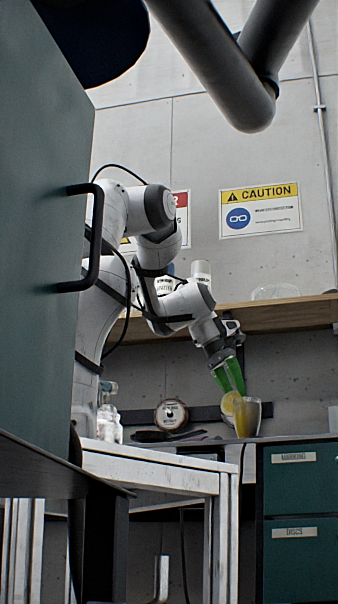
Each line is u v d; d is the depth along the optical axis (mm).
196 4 1467
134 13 993
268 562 1518
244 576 2078
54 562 2257
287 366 2300
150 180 2729
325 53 2747
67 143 682
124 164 2794
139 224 1570
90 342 1281
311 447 1592
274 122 2677
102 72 1089
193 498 1179
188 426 2315
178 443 1678
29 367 567
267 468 1602
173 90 2880
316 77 2683
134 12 990
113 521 577
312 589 1466
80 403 1232
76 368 1252
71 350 651
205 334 1949
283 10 1640
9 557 903
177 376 2393
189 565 2137
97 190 660
